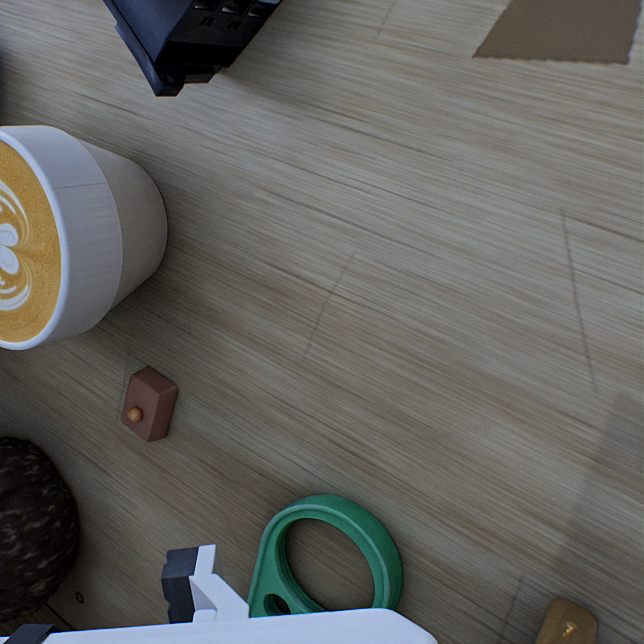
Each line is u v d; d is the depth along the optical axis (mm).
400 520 292
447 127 243
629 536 237
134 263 308
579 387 236
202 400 346
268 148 289
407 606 300
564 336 235
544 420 246
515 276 240
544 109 223
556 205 227
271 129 286
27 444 437
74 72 347
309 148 277
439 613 291
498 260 243
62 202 271
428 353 267
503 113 231
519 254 238
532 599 264
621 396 229
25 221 283
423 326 265
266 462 330
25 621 466
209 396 342
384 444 288
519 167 231
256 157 293
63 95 356
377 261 271
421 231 257
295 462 319
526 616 267
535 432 249
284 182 288
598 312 227
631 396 227
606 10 206
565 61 216
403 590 299
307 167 280
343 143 268
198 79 279
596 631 245
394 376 278
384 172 261
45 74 360
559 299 233
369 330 280
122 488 402
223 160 304
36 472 418
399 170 257
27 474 410
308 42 267
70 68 348
